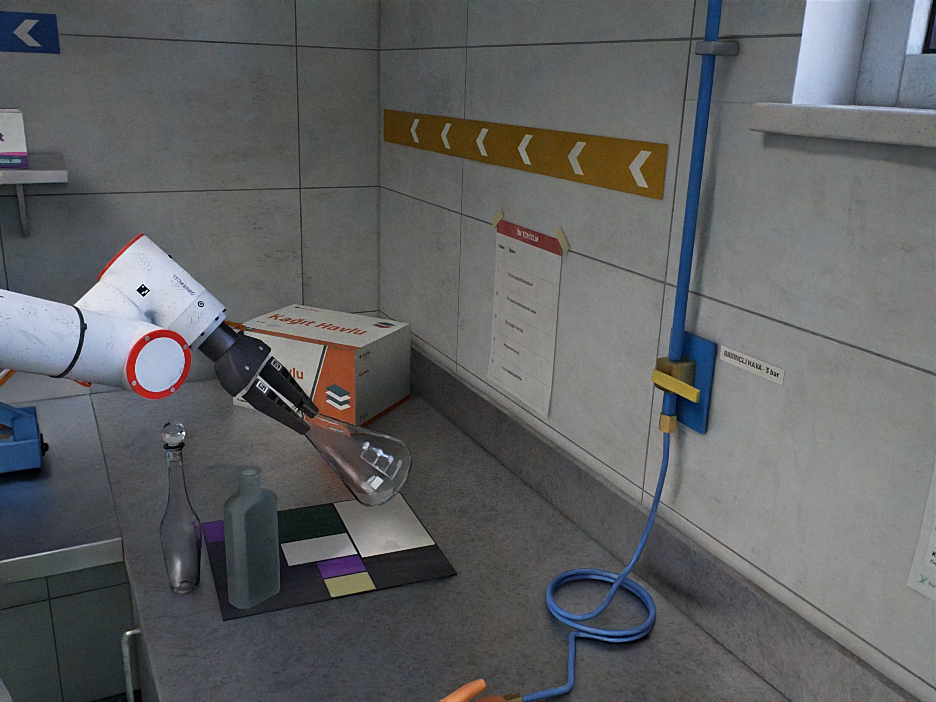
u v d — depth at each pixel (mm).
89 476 1446
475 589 1164
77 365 879
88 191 1709
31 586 1884
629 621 1106
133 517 1319
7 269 1683
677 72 1047
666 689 984
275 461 1526
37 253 1699
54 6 1593
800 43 879
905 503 827
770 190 936
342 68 1866
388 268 1988
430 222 1749
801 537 950
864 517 871
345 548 1248
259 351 1130
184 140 1762
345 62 1865
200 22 1712
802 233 903
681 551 1116
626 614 1121
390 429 1682
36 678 1950
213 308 1073
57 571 1232
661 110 1081
